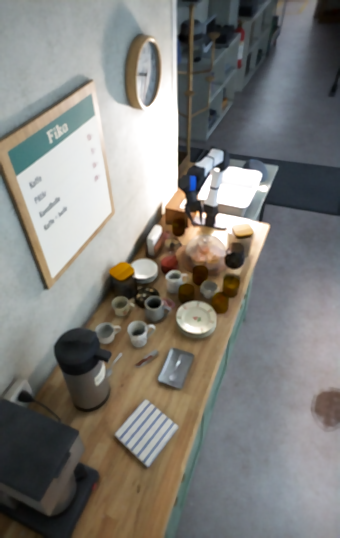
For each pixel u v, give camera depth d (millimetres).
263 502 2062
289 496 2079
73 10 1195
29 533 1226
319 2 8182
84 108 1317
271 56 7001
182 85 4590
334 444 2250
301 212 3789
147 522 1224
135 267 1950
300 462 2186
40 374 1521
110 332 1706
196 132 4891
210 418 2356
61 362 1250
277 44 7417
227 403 2418
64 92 1232
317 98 5651
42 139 1162
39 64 1112
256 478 2134
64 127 1242
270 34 6707
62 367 1289
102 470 1326
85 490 1245
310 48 7123
